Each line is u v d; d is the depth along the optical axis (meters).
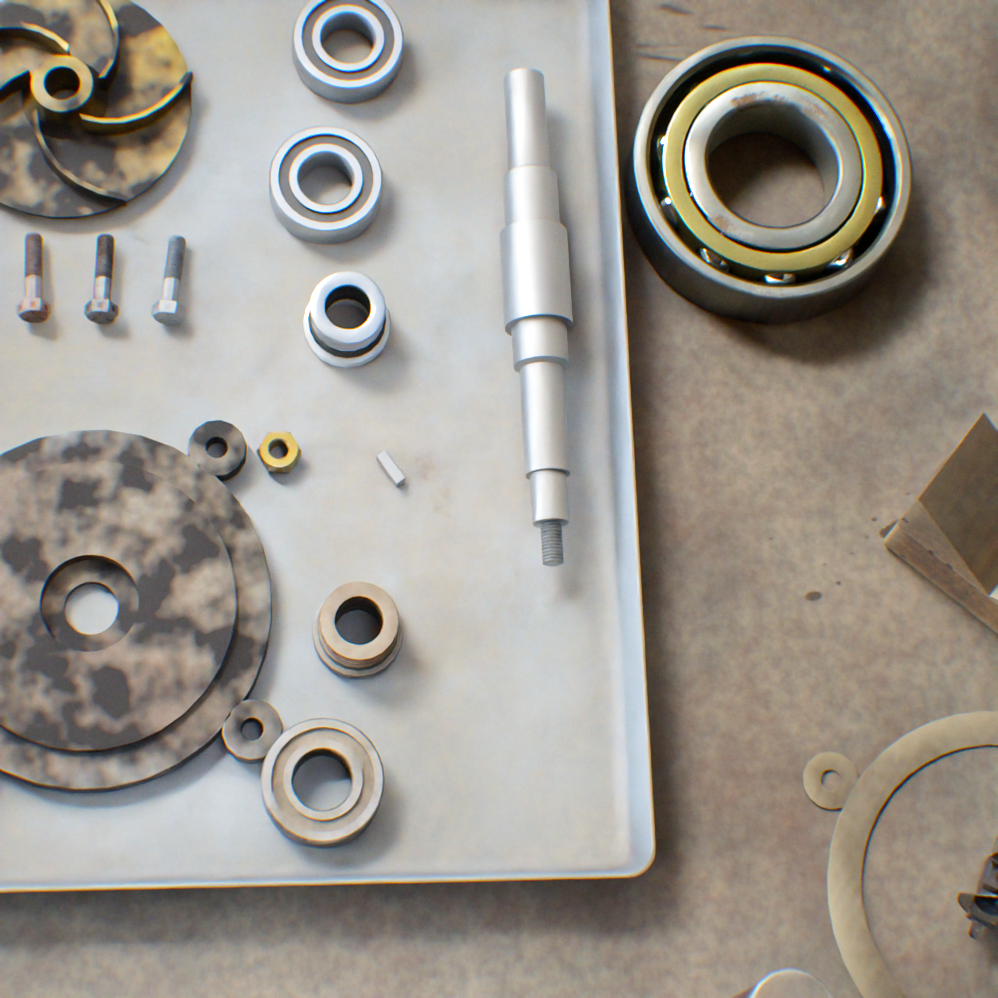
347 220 1.035
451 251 1.052
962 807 0.996
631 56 1.093
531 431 1.004
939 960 0.976
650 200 1.035
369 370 1.031
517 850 0.972
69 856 0.956
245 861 0.961
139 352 1.025
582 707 0.993
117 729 0.960
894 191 1.049
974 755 1.004
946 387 1.055
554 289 1.018
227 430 1.007
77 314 1.028
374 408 1.026
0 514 0.984
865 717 1.005
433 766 0.980
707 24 1.101
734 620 1.013
